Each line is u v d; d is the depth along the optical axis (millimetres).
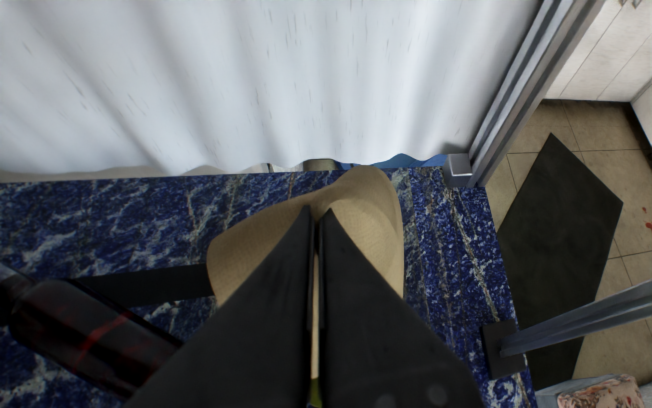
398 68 373
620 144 2172
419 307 442
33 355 315
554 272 1598
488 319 464
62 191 377
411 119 472
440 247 488
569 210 1793
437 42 370
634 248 1824
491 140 453
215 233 406
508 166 1801
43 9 246
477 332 452
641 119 2170
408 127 486
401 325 73
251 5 280
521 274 1539
